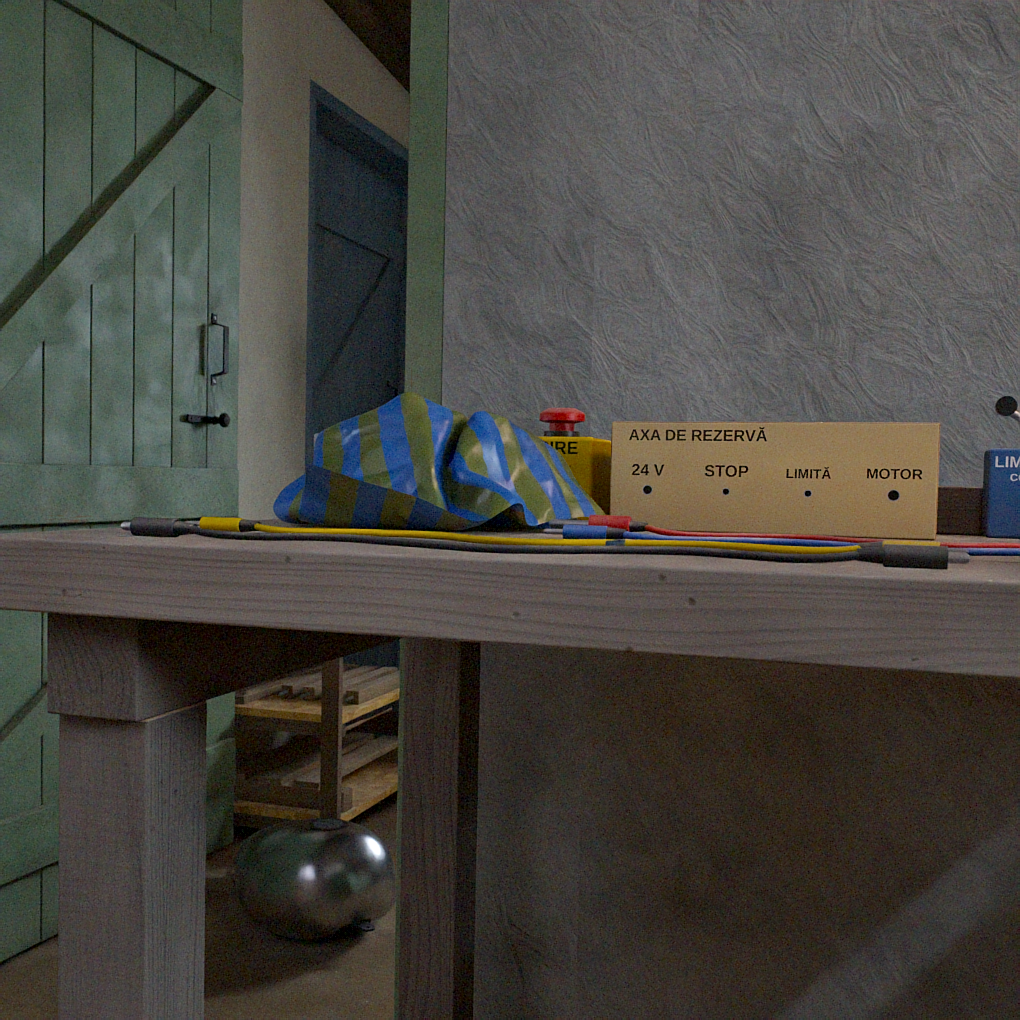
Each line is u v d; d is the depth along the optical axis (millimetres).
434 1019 1123
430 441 790
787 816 1122
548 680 1194
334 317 3779
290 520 824
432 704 1112
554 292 1178
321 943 2169
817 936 1116
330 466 825
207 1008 1895
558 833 1197
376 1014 1887
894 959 1094
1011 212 1040
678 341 1139
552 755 1196
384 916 2309
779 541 700
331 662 2610
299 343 3246
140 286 2315
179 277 2435
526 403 1191
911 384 1072
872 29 1072
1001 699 1056
